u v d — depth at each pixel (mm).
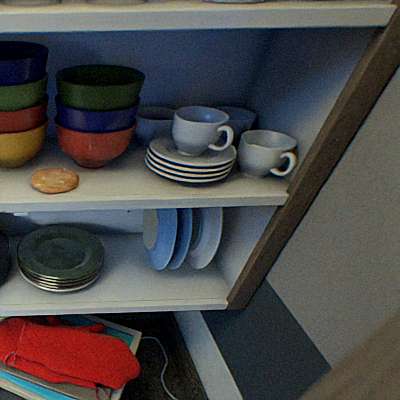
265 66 666
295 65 592
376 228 486
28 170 657
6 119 561
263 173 609
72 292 803
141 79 545
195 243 771
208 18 407
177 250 751
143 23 408
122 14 401
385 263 475
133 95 551
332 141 514
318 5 412
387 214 470
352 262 523
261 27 415
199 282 822
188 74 691
